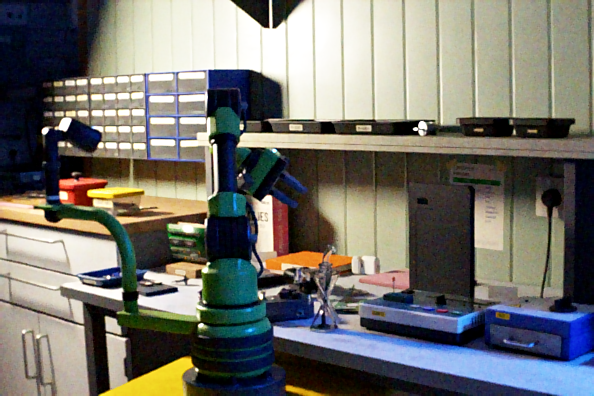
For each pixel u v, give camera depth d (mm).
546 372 1399
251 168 1849
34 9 4799
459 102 2138
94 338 2169
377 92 2295
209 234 1531
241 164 1859
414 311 1621
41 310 2598
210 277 1539
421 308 1642
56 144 1704
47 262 2546
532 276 2052
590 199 1795
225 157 1609
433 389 1518
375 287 2067
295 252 2538
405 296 1694
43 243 2550
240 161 1856
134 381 1700
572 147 1719
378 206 2329
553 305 1528
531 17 1988
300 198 2506
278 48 2506
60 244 2488
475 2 2080
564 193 1762
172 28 2799
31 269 2612
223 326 1529
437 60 2167
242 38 2597
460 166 2151
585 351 1479
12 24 4490
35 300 2615
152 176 2931
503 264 2100
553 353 1458
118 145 2778
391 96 2268
